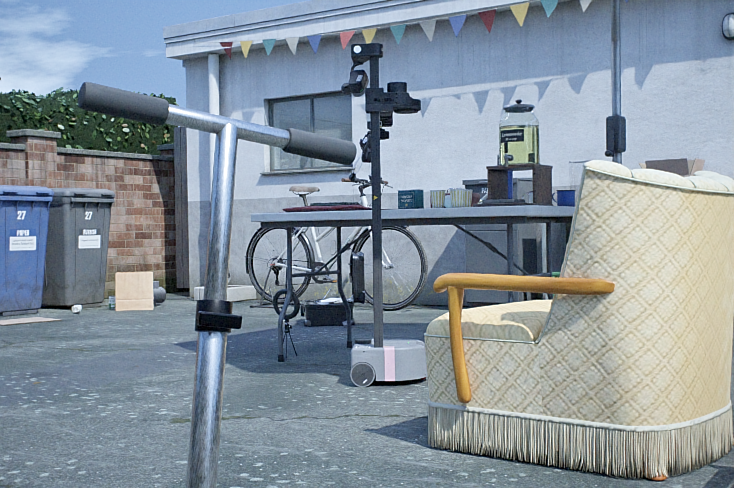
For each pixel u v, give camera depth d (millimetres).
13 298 7609
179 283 10172
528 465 2563
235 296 8731
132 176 9736
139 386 3991
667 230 2371
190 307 8151
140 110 1056
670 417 2410
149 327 6481
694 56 6766
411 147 8050
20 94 9635
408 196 4289
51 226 8102
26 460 2720
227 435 3000
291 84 8737
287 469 2561
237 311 7660
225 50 8902
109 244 9472
